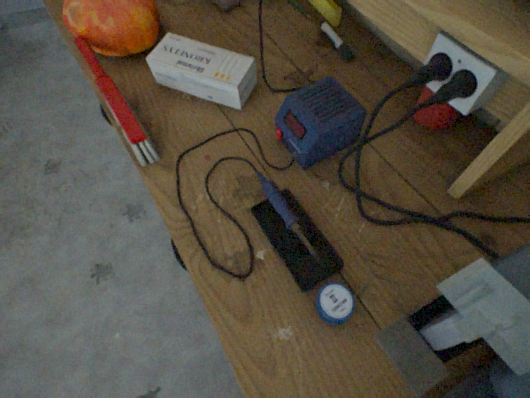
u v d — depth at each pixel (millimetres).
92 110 1934
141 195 1653
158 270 1460
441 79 494
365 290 507
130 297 1408
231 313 494
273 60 774
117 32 711
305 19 842
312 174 616
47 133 1851
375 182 604
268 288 511
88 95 1991
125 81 744
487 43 420
